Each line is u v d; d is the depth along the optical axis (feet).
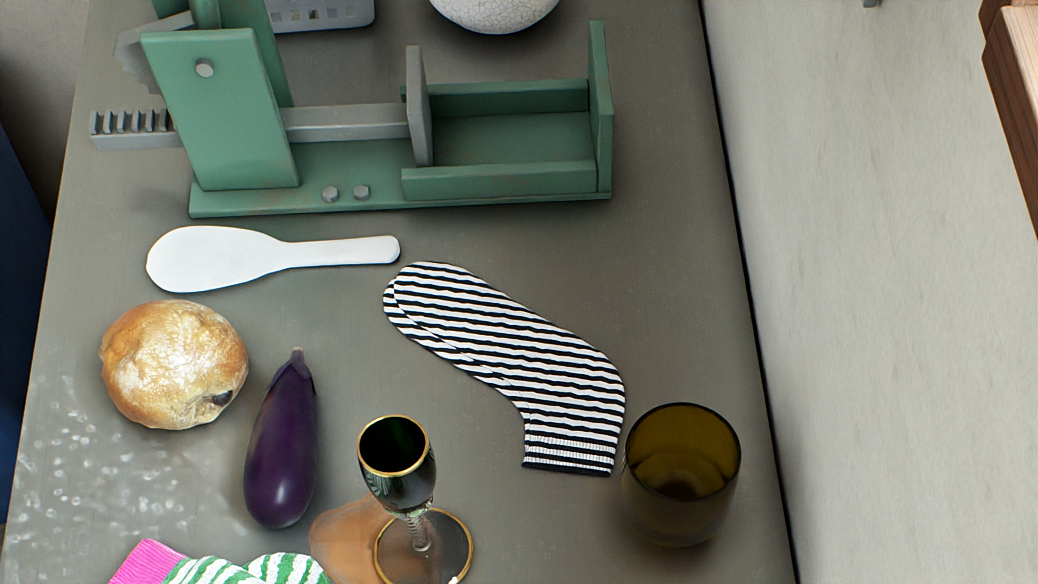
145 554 2.536
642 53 3.289
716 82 3.260
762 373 2.880
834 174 2.097
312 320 2.857
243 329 2.840
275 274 2.916
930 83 1.583
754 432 2.749
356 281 2.913
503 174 2.936
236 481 2.656
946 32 1.512
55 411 2.725
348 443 2.707
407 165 3.049
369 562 2.573
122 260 2.923
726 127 3.151
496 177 2.942
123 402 2.613
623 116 3.181
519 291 2.912
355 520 2.618
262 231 2.974
